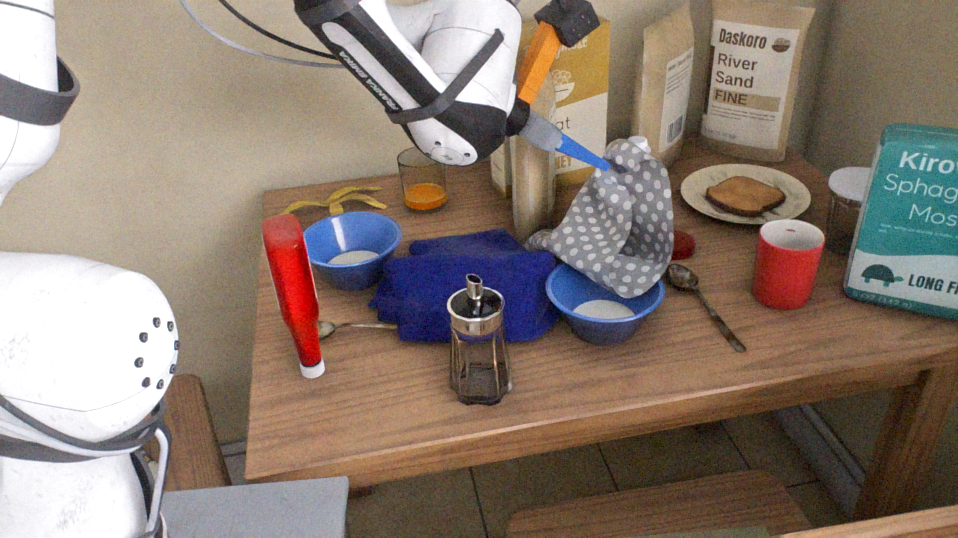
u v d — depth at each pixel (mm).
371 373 976
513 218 1205
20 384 416
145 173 1372
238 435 1735
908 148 908
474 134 742
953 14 1172
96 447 441
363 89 1365
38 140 456
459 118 729
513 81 890
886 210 953
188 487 1219
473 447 890
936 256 955
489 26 759
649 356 974
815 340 981
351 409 925
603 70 1266
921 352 952
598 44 1238
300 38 1298
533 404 915
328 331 1043
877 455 1168
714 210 1243
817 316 1020
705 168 1337
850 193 1067
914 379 1050
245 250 1491
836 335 987
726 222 1226
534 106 1071
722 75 1351
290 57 1311
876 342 972
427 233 1250
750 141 1379
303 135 1389
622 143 1018
